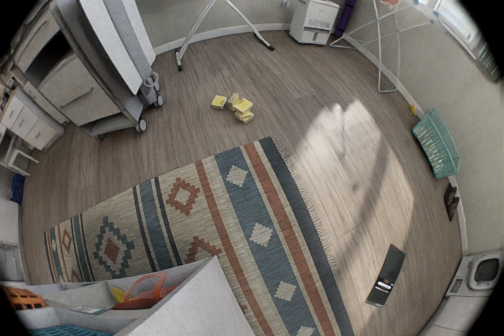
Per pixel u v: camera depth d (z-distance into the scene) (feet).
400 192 2.316
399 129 2.883
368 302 1.641
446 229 1.949
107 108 1.733
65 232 1.789
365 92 3.223
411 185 2.373
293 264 1.931
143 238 1.968
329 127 2.720
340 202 2.249
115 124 2.228
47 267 1.328
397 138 2.772
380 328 1.364
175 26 3.030
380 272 1.805
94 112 1.705
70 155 2.413
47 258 1.418
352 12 3.298
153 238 1.981
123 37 1.133
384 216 2.162
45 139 2.116
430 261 1.731
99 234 1.903
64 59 0.746
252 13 3.424
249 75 3.135
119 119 2.265
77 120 1.701
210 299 0.901
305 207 2.204
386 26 2.516
